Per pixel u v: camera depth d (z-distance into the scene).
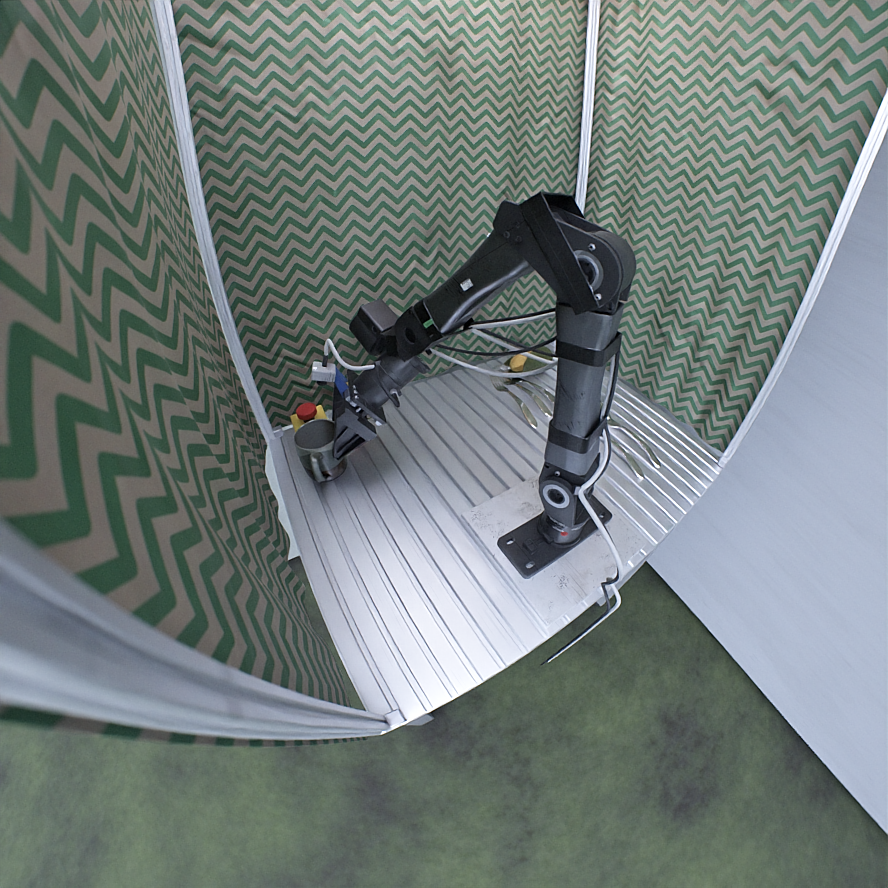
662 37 0.284
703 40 0.243
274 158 0.370
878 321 0.310
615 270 0.221
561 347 0.307
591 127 0.531
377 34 0.289
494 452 0.656
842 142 0.181
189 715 0.052
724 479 0.810
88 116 0.083
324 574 0.458
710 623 0.938
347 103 0.362
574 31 0.365
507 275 0.299
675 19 0.247
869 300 0.313
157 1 0.127
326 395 0.711
